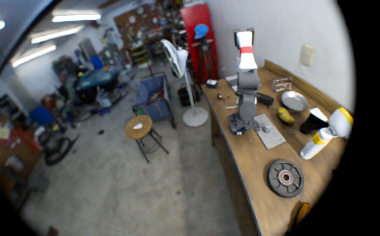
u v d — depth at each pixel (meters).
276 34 0.566
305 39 0.365
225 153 0.933
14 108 2.343
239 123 0.373
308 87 0.398
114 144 1.777
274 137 0.359
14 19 1.083
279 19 0.493
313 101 0.367
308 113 0.344
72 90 2.963
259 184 0.261
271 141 0.353
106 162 1.495
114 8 4.155
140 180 1.160
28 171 1.453
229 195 0.749
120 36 5.058
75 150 1.861
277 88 0.559
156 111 1.582
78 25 3.645
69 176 1.357
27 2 1.002
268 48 0.692
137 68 4.794
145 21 4.723
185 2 2.714
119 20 4.674
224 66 1.747
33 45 2.727
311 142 0.209
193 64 1.943
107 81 2.619
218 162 1.070
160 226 0.685
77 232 0.645
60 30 3.201
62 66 5.191
